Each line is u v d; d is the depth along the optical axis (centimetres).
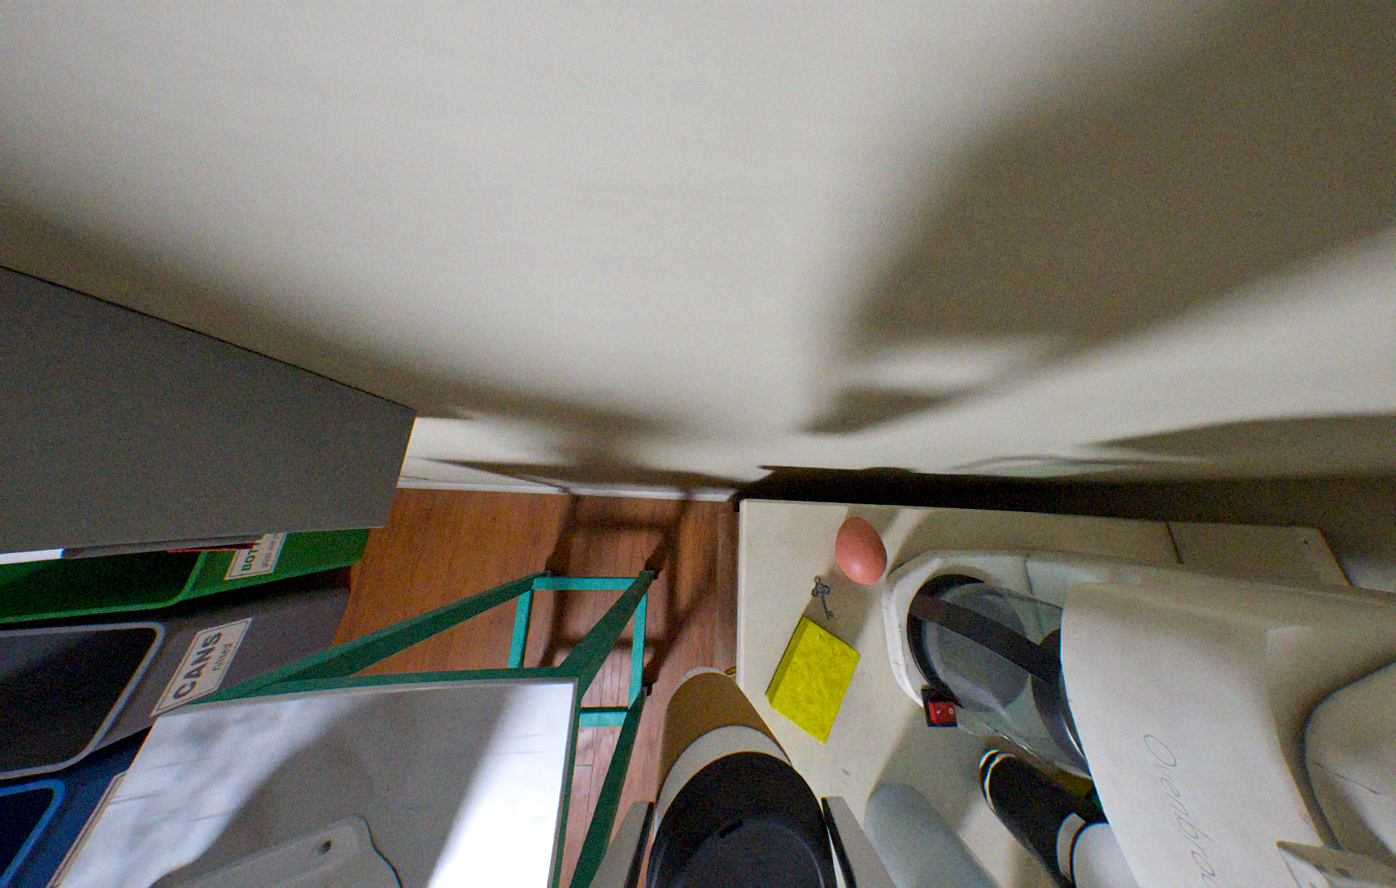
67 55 7.5
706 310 13.5
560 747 39.0
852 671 40.2
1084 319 13.3
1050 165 7.9
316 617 111.0
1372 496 40.3
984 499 82.0
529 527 128.9
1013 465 43.2
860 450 38.1
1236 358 16.1
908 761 41.1
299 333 17.1
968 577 42.7
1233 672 17.8
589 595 124.6
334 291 13.6
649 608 124.7
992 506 79.8
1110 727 21.3
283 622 102.9
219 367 18.2
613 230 9.9
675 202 9.0
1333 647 17.6
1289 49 6.5
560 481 94.3
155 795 37.2
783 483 75.5
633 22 5.9
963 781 41.0
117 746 85.7
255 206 10.1
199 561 86.0
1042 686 27.9
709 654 122.3
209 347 17.9
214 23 6.6
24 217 11.6
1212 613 19.4
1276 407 21.7
